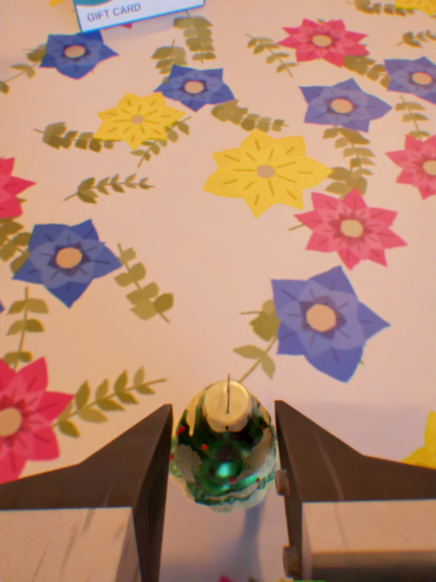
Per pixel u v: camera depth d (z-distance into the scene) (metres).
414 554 0.084
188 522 0.164
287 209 0.239
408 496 0.098
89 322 0.205
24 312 0.208
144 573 0.105
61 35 0.320
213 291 0.214
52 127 0.271
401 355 0.198
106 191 0.245
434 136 0.268
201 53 0.309
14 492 0.105
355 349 0.199
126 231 0.232
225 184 0.248
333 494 0.100
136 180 0.250
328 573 0.086
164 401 0.187
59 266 0.221
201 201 0.242
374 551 0.084
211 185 0.248
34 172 0.252
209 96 0.286
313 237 0.230
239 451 0.132
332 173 0.253
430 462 0.175
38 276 0.218
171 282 0.216
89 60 0.305
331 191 0.246
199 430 0.133
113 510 0.096
